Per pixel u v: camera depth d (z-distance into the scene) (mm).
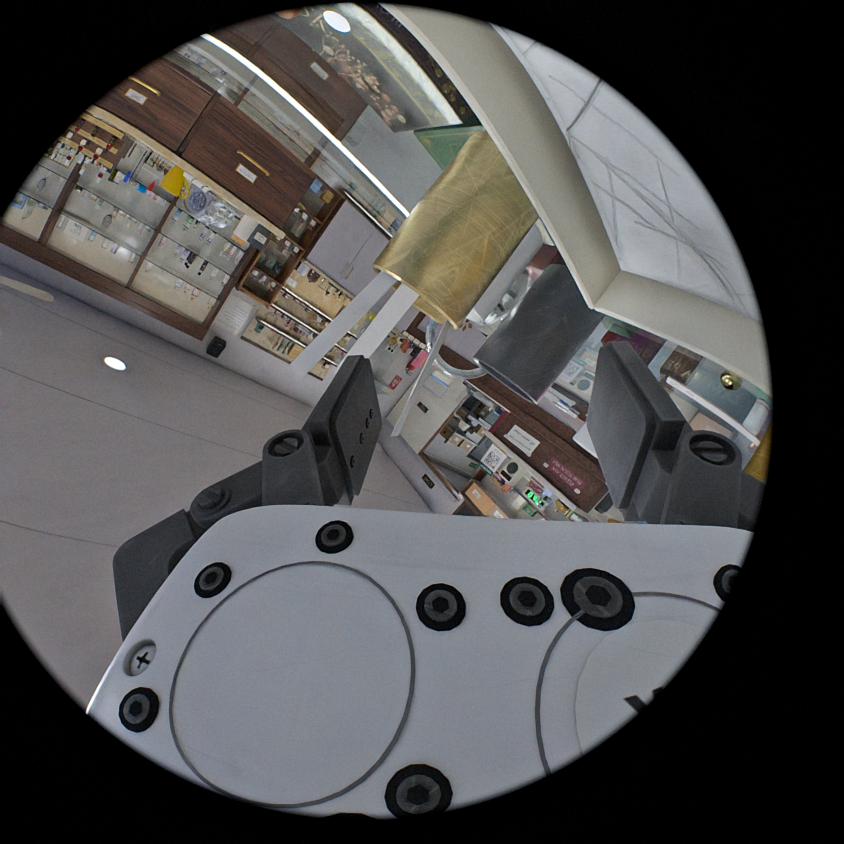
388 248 174
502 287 222
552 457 1661
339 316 178
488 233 157
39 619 1095
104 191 3005
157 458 2329
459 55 67
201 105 1157
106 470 1948
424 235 161
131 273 3495
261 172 1372
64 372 2374
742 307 83
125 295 3352
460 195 155
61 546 1409
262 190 1411
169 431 2666
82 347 2783
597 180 89
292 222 3919
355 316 173
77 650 1112
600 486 1464
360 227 3812
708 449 61
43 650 1007
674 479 56
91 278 3135
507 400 1955
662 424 66
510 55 71
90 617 1255
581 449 1586
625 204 89
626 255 110
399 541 50
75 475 1769
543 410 1786
